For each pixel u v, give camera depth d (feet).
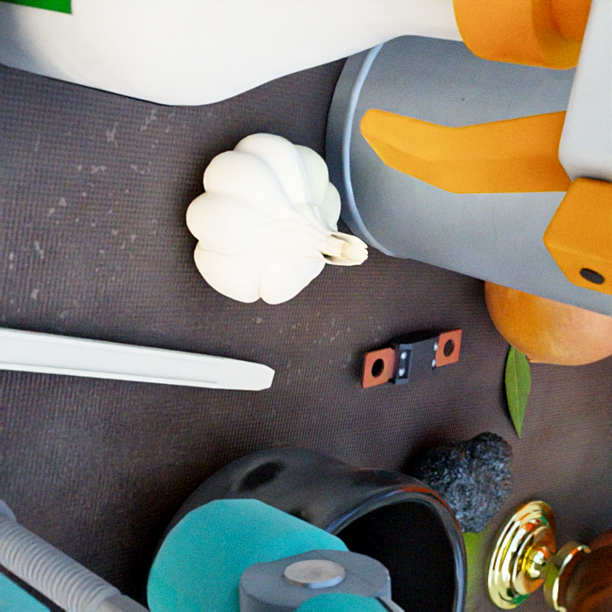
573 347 1.710
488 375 1.936
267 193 1.309
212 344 1.452
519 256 1.354
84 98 1.225
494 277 1.438
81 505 1.366
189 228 1.343
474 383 1.911
